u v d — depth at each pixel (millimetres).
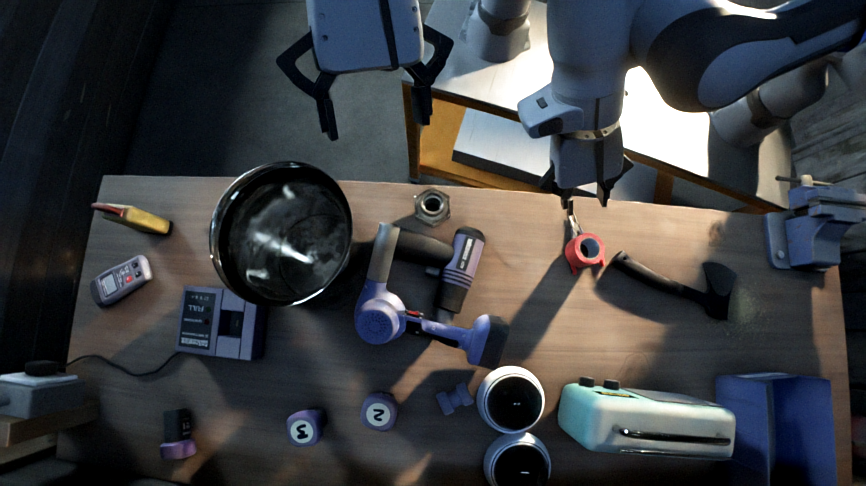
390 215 703
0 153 1059
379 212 703
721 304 659
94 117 1437
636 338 663
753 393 549
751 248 696
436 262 645
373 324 577
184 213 702
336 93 1720
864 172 1285
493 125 1345
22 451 584
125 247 688
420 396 644
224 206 485
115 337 655
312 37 297
